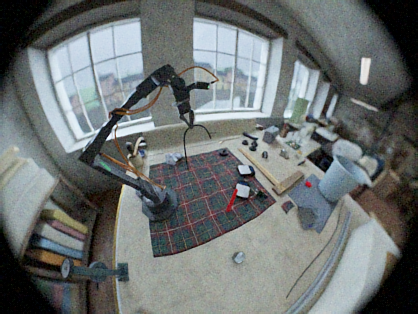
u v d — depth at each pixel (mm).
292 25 724
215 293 187
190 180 638
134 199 497
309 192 510
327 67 1466
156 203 417
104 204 1149
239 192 538
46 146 511
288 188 563
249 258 289
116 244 285
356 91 1764
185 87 282
